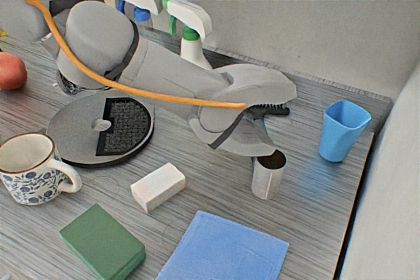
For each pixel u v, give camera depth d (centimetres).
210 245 51.4
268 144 43.9
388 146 53.9
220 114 39.6
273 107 73.2
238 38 74.3
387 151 53.0
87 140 66.0
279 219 56.1
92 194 59.0
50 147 58.5
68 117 70.5
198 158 65.1
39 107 74.6
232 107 38.5
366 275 36.0
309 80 70.2
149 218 55.8
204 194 59.2
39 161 61.8
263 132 47.7
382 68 63.7
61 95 77.6
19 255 51.3
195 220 54.7
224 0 70.4
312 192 60.0
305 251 52.4
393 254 29.6
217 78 40.8
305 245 53.0
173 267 48.6
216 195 59.1
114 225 50.9
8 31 35.8
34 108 74.4
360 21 60.6
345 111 63.2
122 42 35.2
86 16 34.1
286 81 41.1
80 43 33.6
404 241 28.0
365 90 67.8
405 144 42.1
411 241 26.4
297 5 64.0
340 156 63.2
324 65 68.6
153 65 36.9
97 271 46.2
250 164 64.2
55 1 34.2
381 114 67.4
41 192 55.7
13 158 58.2
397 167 41.4
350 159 65.6
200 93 39.2
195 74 39.1
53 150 54.7
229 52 76.8
